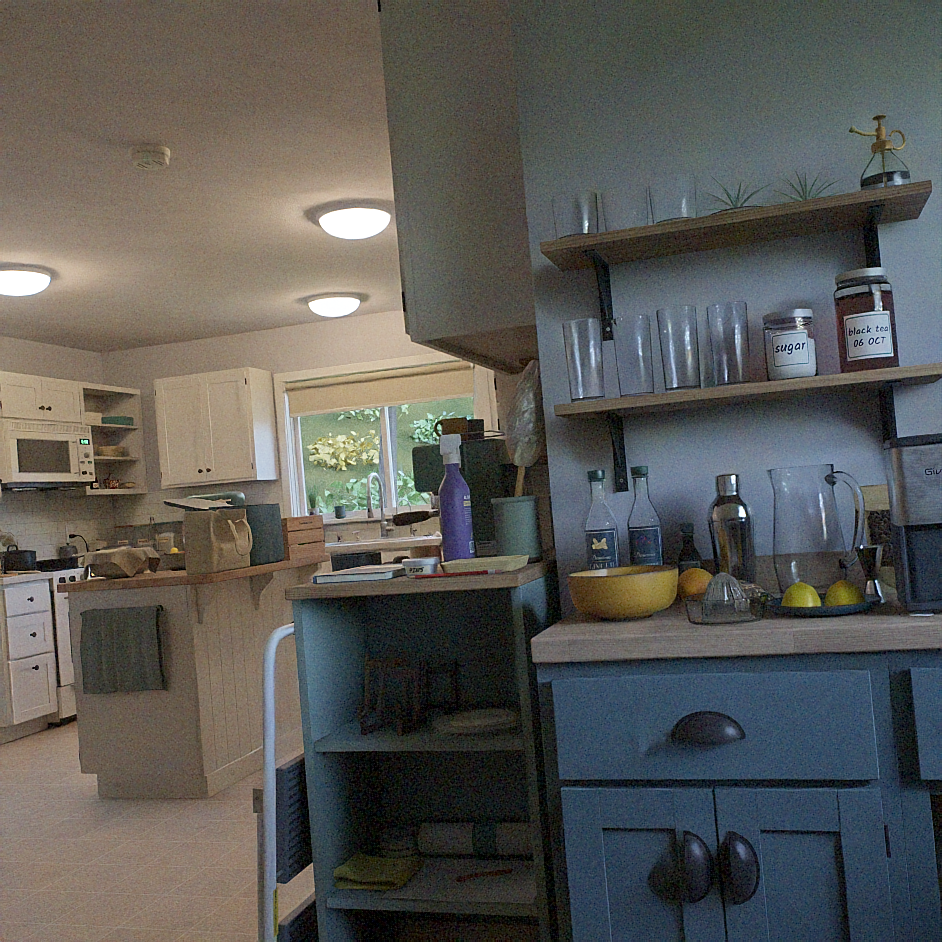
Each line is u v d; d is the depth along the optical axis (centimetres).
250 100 321.6
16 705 557.4
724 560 176.5
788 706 141.9
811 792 141.0
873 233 173.8
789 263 184.2
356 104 331.9
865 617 145.0
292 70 302.6
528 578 183.6
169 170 378.7
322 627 198.9
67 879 328.9
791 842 142.5
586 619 169.4
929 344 177.3
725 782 146.4
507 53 213.5
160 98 314.5
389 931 209.5
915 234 178.0
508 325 213.4
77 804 419.3
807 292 183.3
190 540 413.2
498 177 214.1
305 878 311.7
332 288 600.6
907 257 178.4
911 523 141.5
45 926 290.8
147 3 256.9
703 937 145.3
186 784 415.1
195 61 291.4
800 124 183.7
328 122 345.1
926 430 177.4
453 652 214.0
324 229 474.6
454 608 214.0
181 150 359.5
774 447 184.9
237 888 308.1
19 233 441.0
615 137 193.5
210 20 268.3
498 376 382.3
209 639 425.1
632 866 149.1
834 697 140.1
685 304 189.6
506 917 210.6
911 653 139.1
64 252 476.5
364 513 699.2
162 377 737.1
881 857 138.3
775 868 143.1
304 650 190.9
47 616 586.4
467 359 255.2
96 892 314.8
